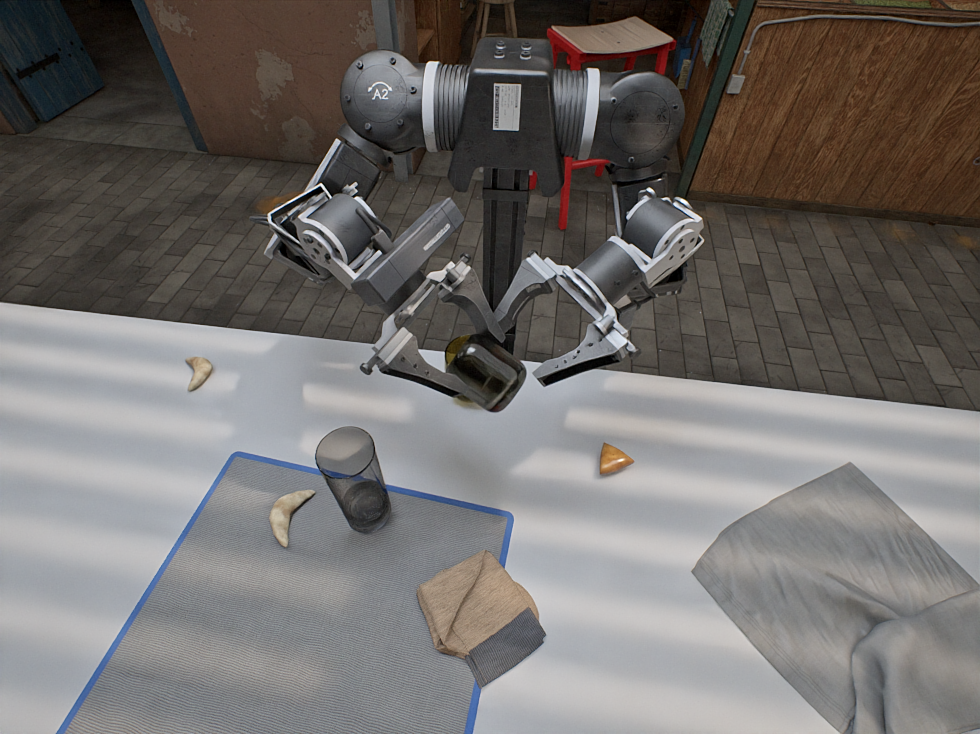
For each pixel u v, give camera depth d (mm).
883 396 1801
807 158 2363
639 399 776
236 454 704
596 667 543
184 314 2043
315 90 2498
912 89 2087
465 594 571
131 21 4348
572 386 791
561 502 666
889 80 2077
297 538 628
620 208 653
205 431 732
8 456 702
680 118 581
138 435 726
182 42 2429
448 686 528
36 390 777
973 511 663
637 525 646
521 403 769
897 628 540
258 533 632
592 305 533
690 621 574
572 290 533
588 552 623
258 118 2663
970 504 669
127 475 685
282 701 519
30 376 794
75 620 569
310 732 502
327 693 524
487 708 519
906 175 2348
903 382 1842
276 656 545
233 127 2727
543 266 554
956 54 1975
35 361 814
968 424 752
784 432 740
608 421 749
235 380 793
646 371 1864
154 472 689
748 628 568
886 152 2286
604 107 578
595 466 701
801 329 2011
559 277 546
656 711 519
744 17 1994
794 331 2004
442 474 691
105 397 769
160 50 2494
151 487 674
